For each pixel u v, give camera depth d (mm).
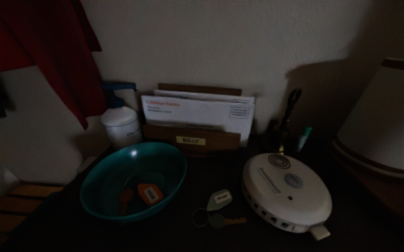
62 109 415
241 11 270
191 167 282
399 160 222
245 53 307
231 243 177
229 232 187
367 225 203
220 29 287
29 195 565
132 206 201
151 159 275
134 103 389
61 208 203
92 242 171
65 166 554
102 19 291
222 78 338
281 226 185
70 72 326
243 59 314
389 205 203
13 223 478
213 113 295
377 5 253
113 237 176
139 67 337
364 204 231
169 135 282
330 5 258
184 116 306
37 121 444
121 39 308
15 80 376
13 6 212
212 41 299
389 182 238
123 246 169
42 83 375
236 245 175
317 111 367
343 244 181
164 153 275
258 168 231
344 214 215
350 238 188
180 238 179
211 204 213
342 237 188
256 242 179
